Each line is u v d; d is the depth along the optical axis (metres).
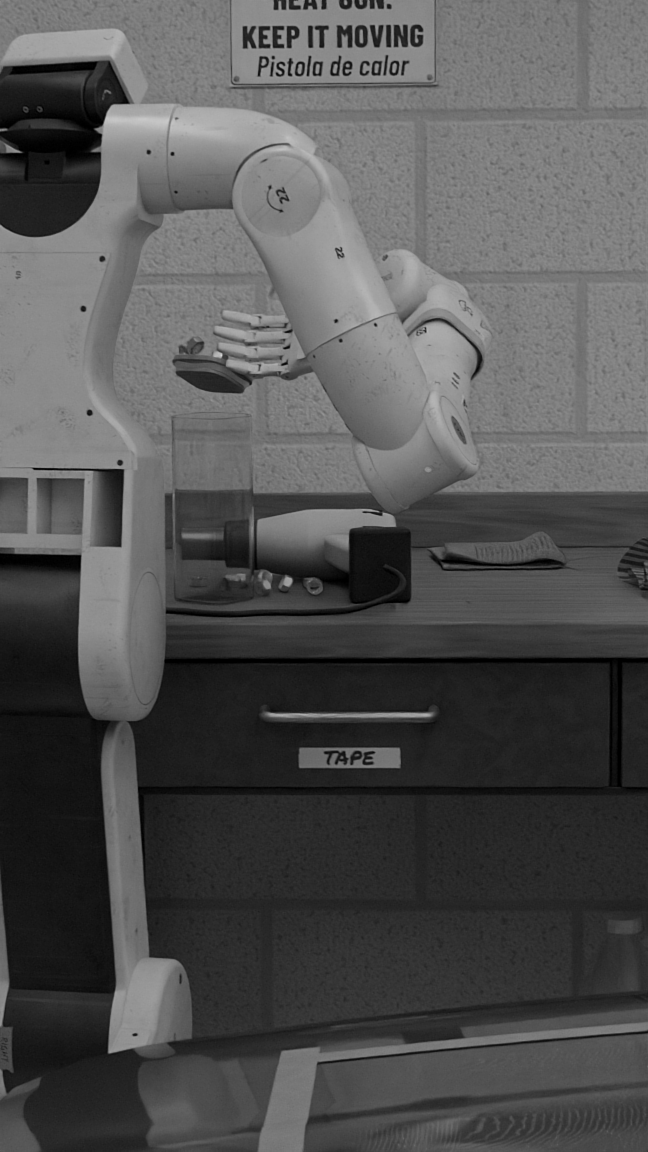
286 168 2.555
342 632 2.964
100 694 2.589
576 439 3.567
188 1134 1.556
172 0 3.511
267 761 3.001
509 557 3.363
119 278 2.628
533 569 3.352
